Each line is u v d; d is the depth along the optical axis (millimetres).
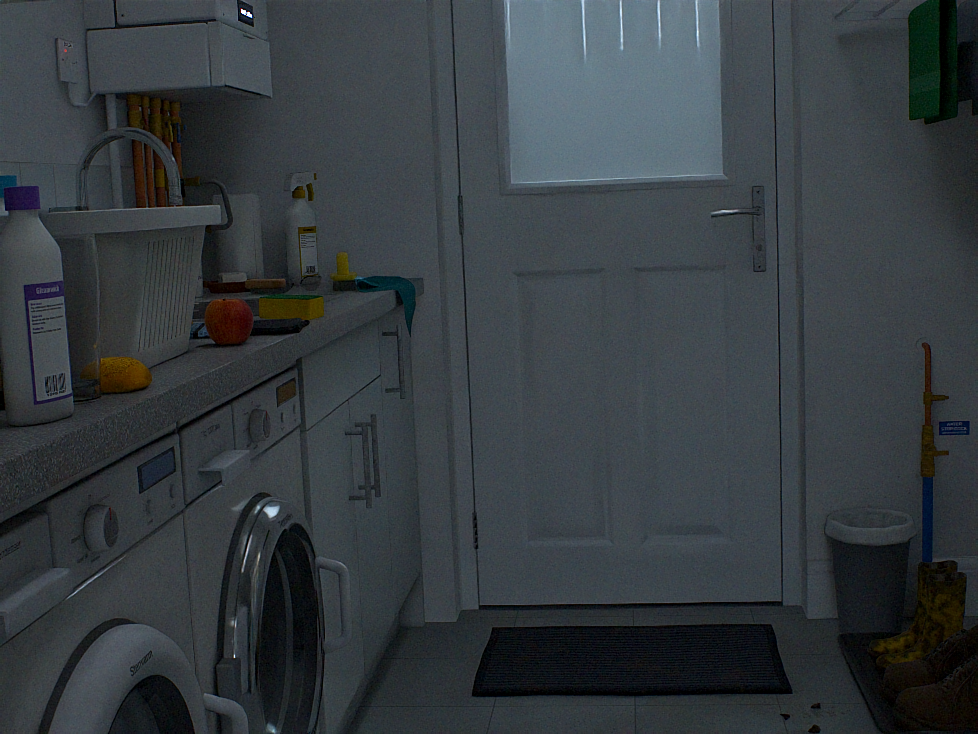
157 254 1627
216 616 1763
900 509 3303
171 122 3117
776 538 3447
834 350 3266
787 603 3467
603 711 2816
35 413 1246
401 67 3278
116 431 1309
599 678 2988
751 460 3425
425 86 3278
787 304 3360
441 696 2943
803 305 3265
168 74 2785
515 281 3428
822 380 3279
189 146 3359
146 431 1391
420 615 3428
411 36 3265
